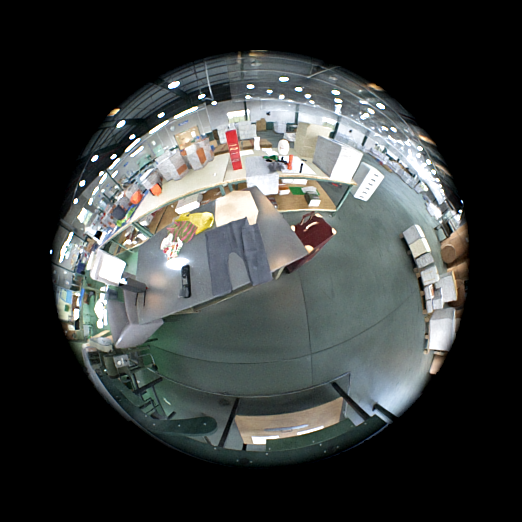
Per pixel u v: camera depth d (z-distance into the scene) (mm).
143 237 1464
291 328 1070
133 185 981
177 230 627
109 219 1077
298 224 790
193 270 538
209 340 1039
